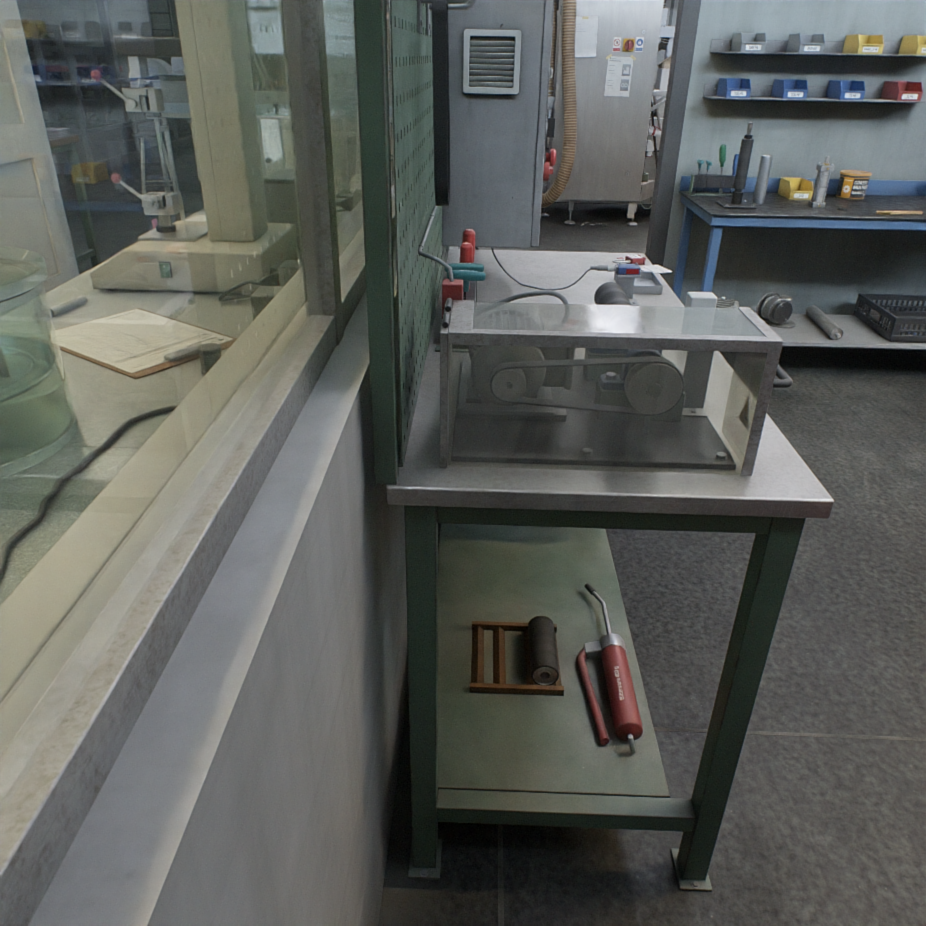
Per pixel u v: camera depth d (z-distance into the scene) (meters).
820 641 2.003
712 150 3.590
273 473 0.750
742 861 1.451
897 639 2.015
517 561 1.996
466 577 1.931
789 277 3.864
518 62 1.580
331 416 0.870
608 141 6.525
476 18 1.555
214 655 0.524
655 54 6.200
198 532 0.578
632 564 2.292
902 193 3.625
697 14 3.327
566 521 1.044
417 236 1.126
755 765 1.648
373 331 0.905
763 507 0.999
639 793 1.374
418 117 1.085
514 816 1.345
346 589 0.897
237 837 0.501
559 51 6.212
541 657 1.594
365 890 1.150
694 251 3.817
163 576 0.529
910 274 3.837
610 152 6.567
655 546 2.379
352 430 0.906
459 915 1.351
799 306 3.934
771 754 1.675
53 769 0.387
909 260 3.804
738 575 2.253
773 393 3.485
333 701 0.834
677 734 1.720
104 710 0.428
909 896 1.396
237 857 0.502
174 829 0.407
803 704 1.806
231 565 0.615
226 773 0.474
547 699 1.570
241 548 0.637
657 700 1.810
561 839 1.485
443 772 1.407
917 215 3.169
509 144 1.668
